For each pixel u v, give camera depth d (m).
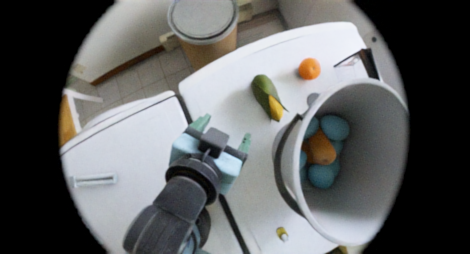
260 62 0.474
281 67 0.472
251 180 0.449
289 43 0.480
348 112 0.344
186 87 0.466
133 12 0.945
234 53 0.476
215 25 0.814
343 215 0.290
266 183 0.448
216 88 0.466
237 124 0.459
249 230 0.440
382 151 0.306
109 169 0.452
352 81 0.221
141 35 1.185
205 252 0.369
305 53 0.477
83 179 0.430
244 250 0.483
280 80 0.470
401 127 0.247
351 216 0.280
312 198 0.378
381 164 0.306
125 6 0.861
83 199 0.443
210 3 0.825
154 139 0.460
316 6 0.993
